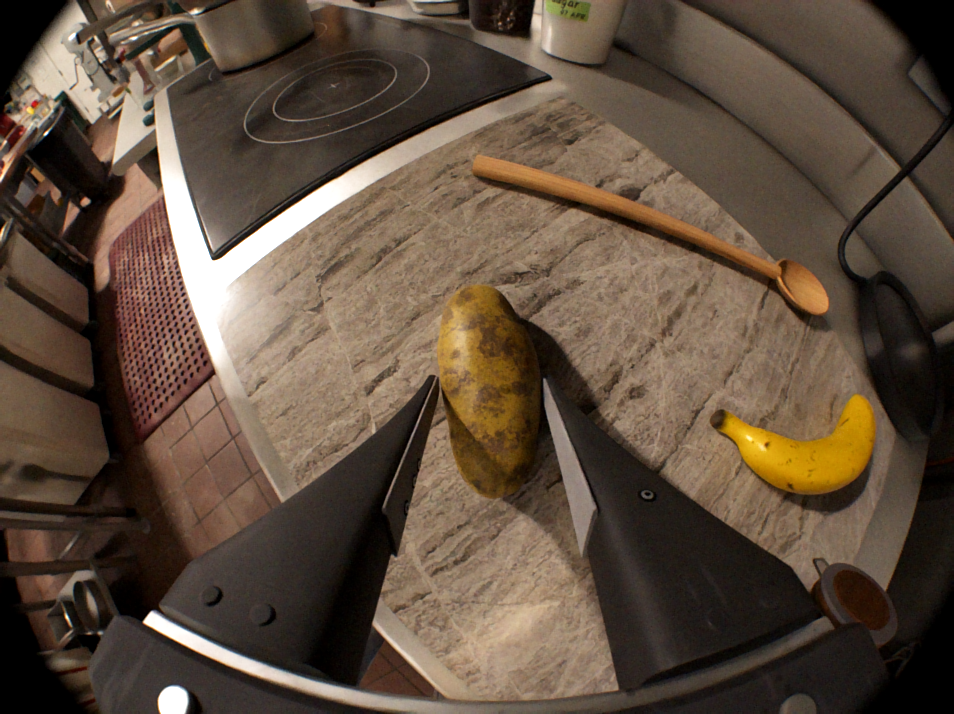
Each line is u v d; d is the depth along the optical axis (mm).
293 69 311
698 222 219
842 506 141
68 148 1031
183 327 1160
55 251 1077
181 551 848
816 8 136
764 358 181
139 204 1489
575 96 279
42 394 614
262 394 170
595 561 68
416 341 182
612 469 83
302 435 163
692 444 163
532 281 196
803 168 262
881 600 67
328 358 179
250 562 50
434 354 180
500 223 212
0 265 535
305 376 175
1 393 411
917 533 149
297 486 156
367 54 314
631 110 276
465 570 142
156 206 1444
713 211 225
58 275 901
